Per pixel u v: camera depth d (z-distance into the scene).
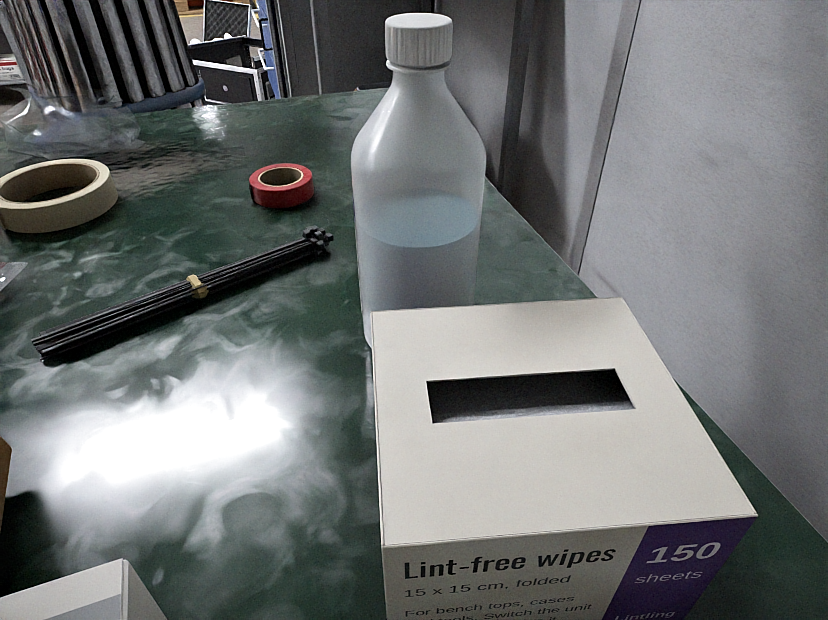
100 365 0.351
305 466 0.292
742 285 0.987
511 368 0.228
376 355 0.234
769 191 0.899
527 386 0.240
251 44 3.264
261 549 0.257
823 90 0.786
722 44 0.930
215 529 0.265
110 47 1.113
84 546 0.258
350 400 0.328
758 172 0.912
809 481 0.933
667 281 1.172
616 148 1.248
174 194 0.530
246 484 0.284
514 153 1.620
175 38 1.185
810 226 0.844
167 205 0.513
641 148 1.170
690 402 0.325
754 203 0.931
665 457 0.194
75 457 0.297
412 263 0.295
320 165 0.579
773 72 0.853
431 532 0.173
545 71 1.467
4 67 2.960
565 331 0.246
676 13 1.011
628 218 1.256
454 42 2.007
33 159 0.593
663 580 0.200
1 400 0.328
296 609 0.236
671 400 0.214
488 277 0.423
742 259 0.976
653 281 1.215
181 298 0.391
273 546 0.258
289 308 0.395
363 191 0.283
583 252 1.460
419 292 0.307
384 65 2.194
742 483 0.283
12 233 0.476
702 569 0.197
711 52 0.955
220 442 0.304
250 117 0.687
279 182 0.542
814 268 0.851
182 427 0.312
